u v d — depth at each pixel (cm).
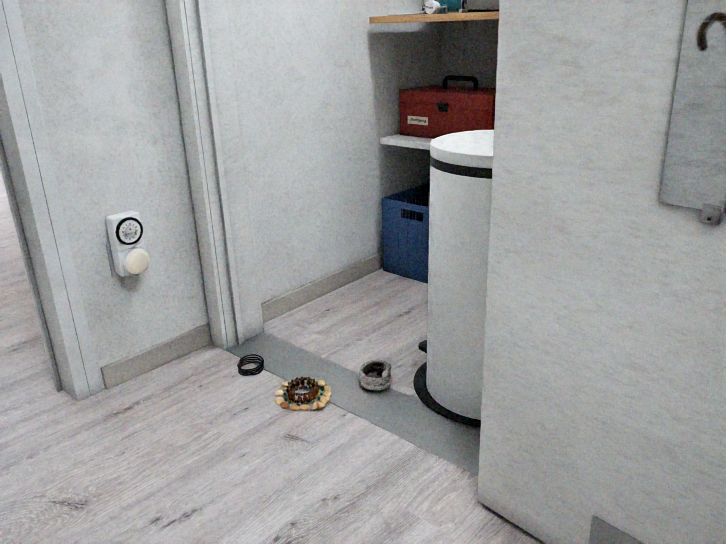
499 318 98.6
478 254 122.7
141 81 145.6
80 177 140.0
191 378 159.4
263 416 142.9
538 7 79.4
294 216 191.9
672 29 68.5
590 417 90.8
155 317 162.9
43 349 176.4
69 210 139.8
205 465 127.4
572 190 83.0
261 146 176.3
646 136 73.8
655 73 71.1
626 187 77.3
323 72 187.5
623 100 74.6
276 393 150.1
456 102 195.9
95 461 129.5
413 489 119.1
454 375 135.4
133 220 146.4
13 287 220.6
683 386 78.8
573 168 82.0
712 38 65.4
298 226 194.2
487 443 108.4
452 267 127.4
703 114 68.0
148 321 161.6
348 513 113.7
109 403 149.7
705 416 77.8
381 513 113.5
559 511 100.2
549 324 91.7
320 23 182.2
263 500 117.5
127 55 141.7
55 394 154.1
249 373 160.9
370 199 217.1
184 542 108.3
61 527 112.4
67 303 143.1
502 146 89.3
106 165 143.9
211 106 150.6
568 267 86.7
